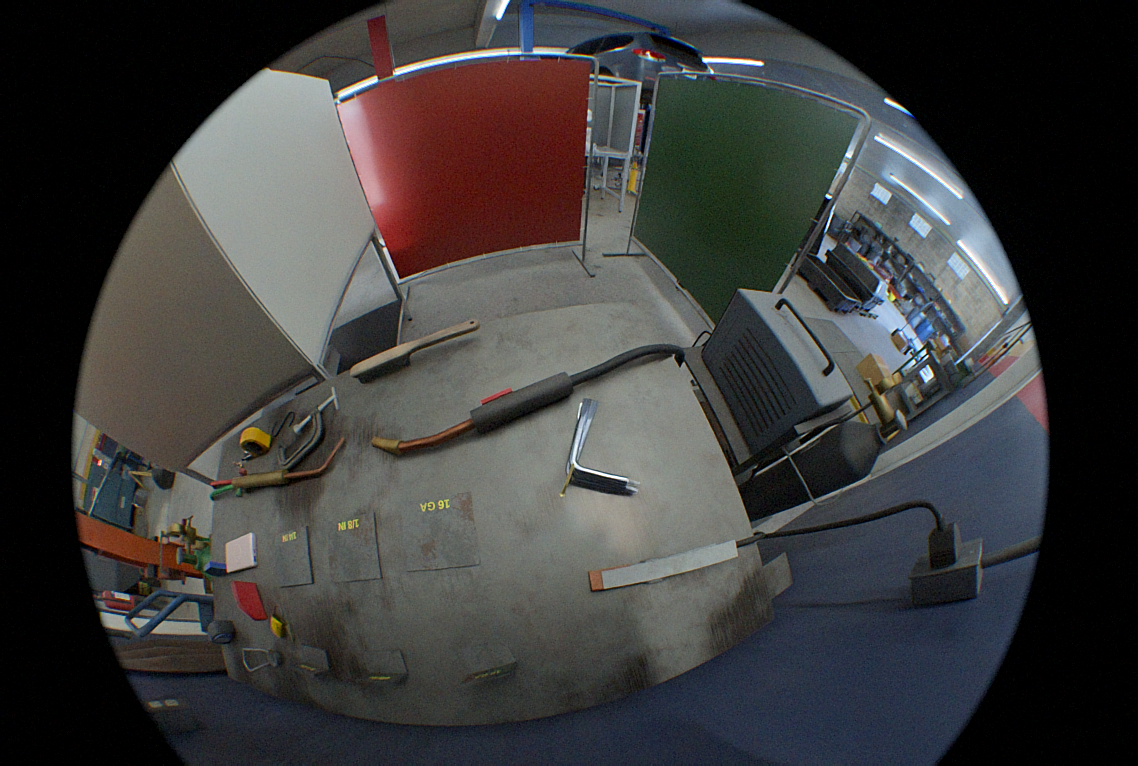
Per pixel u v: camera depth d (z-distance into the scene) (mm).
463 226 1424
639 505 374
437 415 421
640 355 441
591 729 261
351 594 310
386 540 346
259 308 332
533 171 1158
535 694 274
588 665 292
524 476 387
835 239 5147
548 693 275
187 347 224
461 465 391
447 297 1838
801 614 323
